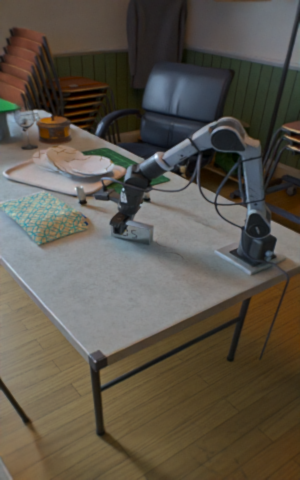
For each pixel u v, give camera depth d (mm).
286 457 1382
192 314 975
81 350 894
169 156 1004
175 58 3396
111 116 2439
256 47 2991
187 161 2216
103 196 1151
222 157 3084
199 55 3421
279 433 1454
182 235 1269
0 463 671
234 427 1470
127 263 1140
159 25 3195
